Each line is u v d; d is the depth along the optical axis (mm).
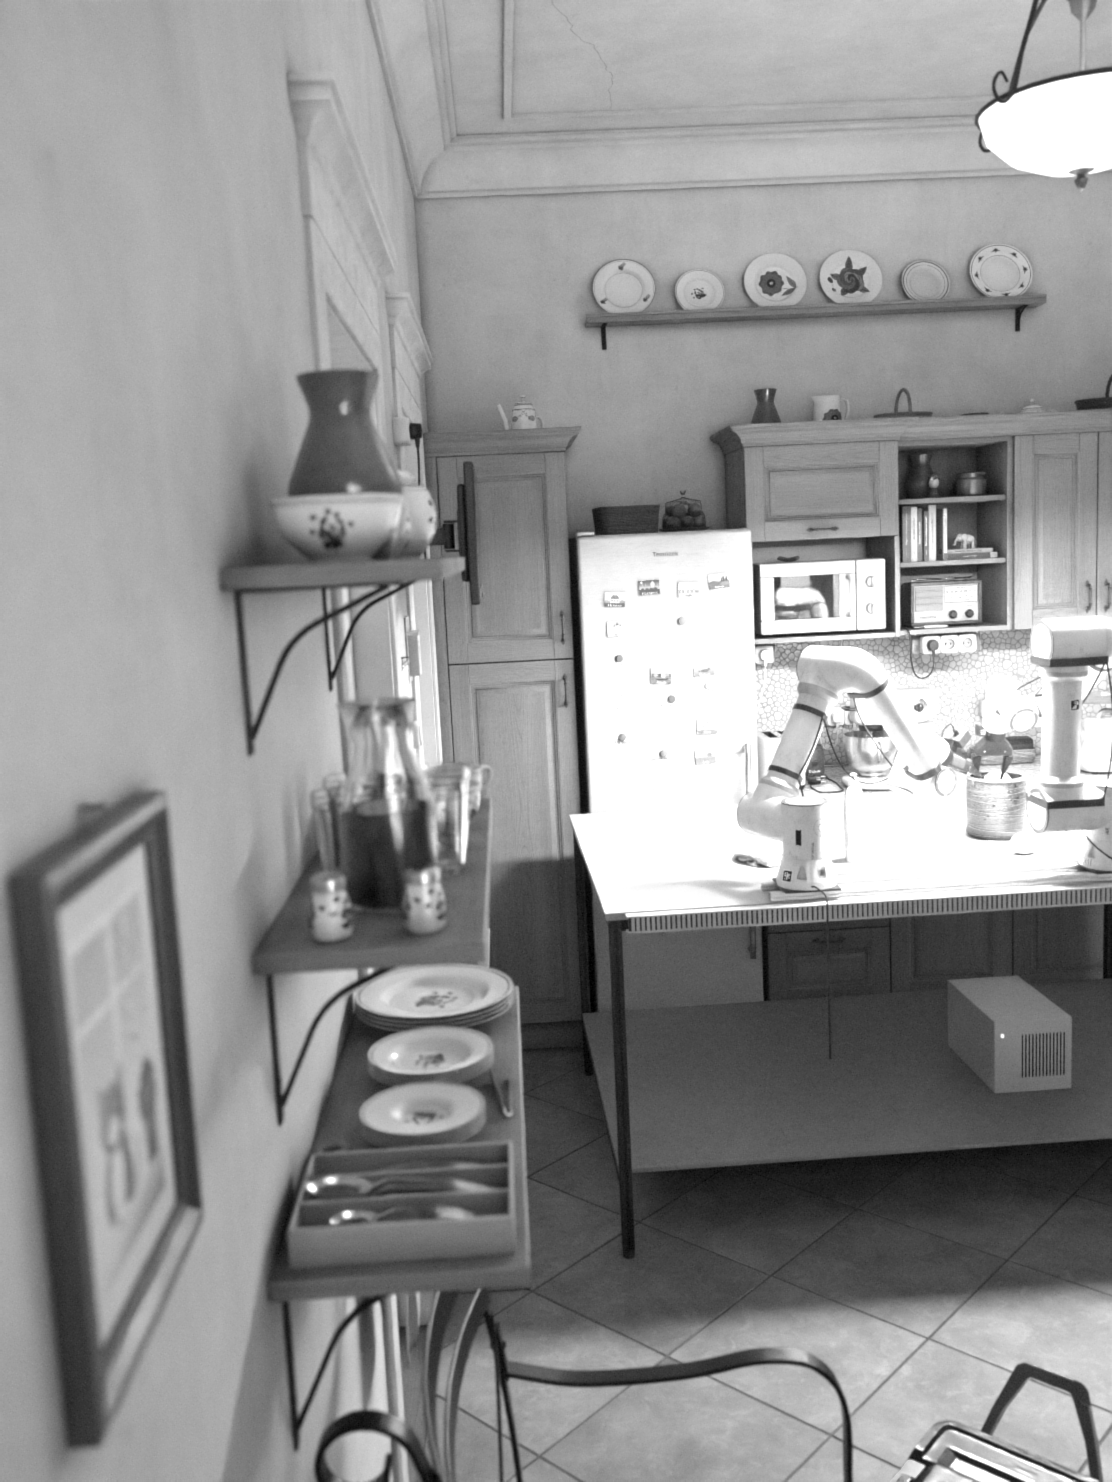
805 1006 4443
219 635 1158
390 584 1237
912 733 3386
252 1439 1122
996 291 4949
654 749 4544
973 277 4955
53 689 728
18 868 663
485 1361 2946
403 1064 1665
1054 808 3234
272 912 1338
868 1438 2635
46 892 648
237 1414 1073
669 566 4459
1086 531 4800
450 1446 1452
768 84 4330
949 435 4727
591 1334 3028
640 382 5006
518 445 4420
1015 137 2442
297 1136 1414
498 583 4495
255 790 1283
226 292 1271
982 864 3497
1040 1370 2233
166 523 995
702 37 3902
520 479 4456
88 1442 689
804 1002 4482
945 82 4395
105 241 874
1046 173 2533
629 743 4538
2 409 675
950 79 4369
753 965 4668
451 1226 1237
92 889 751
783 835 3266
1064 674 3180
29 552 702
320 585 1176
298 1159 1412
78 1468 704
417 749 3470
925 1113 3579
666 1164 3356
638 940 4639
